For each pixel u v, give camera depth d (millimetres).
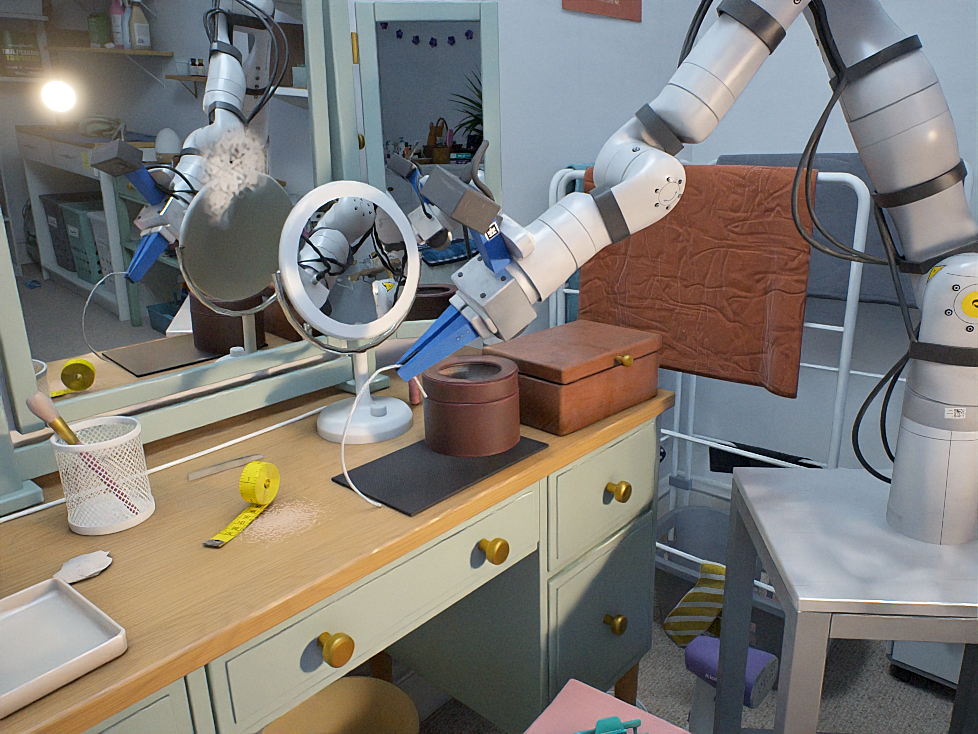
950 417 817
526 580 979
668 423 2133
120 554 712
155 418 932
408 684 1458
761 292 1180
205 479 867
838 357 1825
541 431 980
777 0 738
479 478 840
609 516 1057
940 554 841
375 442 960
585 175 1350
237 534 743
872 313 1749
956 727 1148
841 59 768
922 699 1535
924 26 1547
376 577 734
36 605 629
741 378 1238
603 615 1097
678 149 797
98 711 532
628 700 1264
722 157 1737
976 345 788
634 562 1141
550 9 1440
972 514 854
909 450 860
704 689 1312
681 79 772
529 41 1412
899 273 1550
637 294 1335
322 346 943
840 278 1629
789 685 803
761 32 747
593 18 1543
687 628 1453
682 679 1610
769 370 1187
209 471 878
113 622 581
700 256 1235
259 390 1036
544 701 1024
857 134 802
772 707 1525
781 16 745
